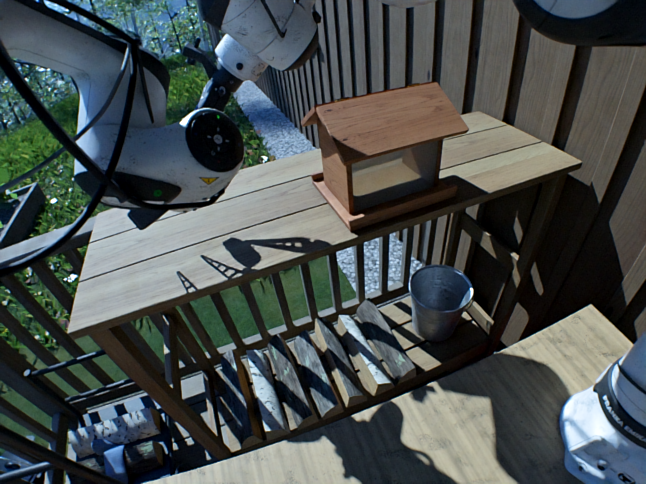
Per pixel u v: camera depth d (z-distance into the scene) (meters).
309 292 1.395
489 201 1.249
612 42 0.190
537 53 0.842
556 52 0.786
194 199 0.425
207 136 0.331
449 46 1.160
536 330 1.177
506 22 0.895
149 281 0.621
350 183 0.655
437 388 0.549
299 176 0.866
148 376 0.707
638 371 0.328
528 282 1.174
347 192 0.668
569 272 0.979
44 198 3.055
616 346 0.553
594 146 0.782
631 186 0.718
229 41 0.512
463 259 1.533
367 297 1.584
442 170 0.823
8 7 0.193
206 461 1.223
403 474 0.454
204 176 0.341
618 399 0.359
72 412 1.165
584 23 0.176
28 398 1.129
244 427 1.121
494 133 0.965
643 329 0.775
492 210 1.248
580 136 0.812
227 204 0.799
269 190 0.828
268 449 0.499
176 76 6.703
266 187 0.842
